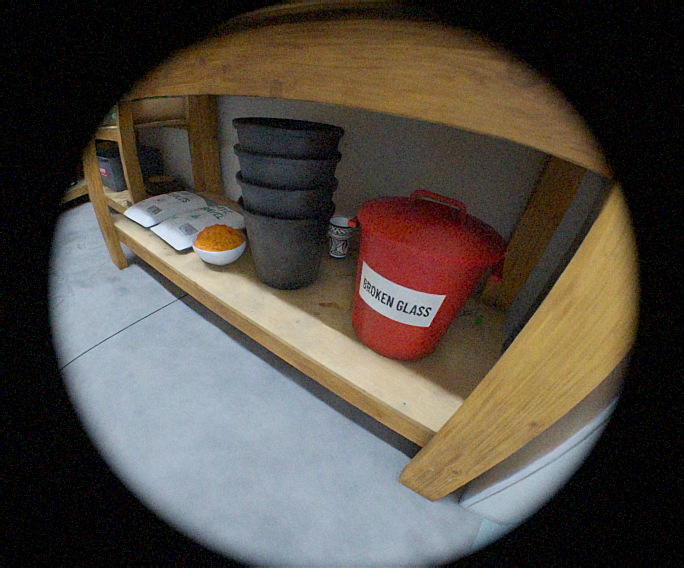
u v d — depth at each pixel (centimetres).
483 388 30.7
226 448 53.7
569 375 22.8
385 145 77.8
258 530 42.2
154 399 59.3
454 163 70.1
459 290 42.4
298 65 26.3
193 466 49.4
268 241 58.8
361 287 51.2
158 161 140.6
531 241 62.8
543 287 72.1
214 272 71.8
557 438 31.2
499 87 18.6
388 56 21.6
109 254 96.9
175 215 92.2
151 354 69.4
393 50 21.1
